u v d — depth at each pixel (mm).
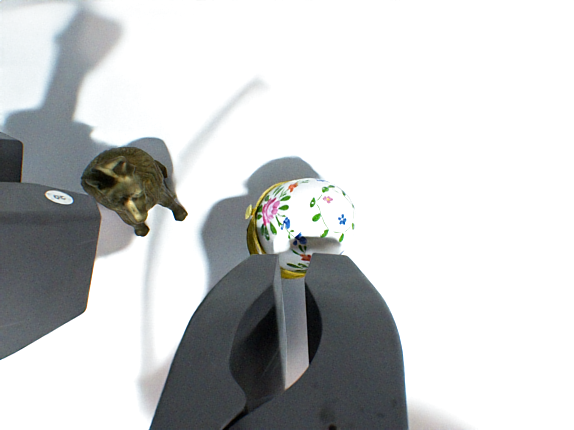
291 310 293
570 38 348
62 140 361
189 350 125
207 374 117
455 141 325
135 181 253
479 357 271
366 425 102
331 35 372
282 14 386
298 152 335
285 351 202
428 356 274
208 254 313
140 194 260
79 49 395
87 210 183
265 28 382
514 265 289
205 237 318
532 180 309
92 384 289
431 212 308
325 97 351
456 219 304
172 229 323
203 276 308
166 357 290
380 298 144
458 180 314
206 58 377
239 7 394
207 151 344
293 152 336
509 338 274
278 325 172
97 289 312
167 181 338
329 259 172
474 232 300
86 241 186
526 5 363
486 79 342
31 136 366
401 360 119
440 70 349
